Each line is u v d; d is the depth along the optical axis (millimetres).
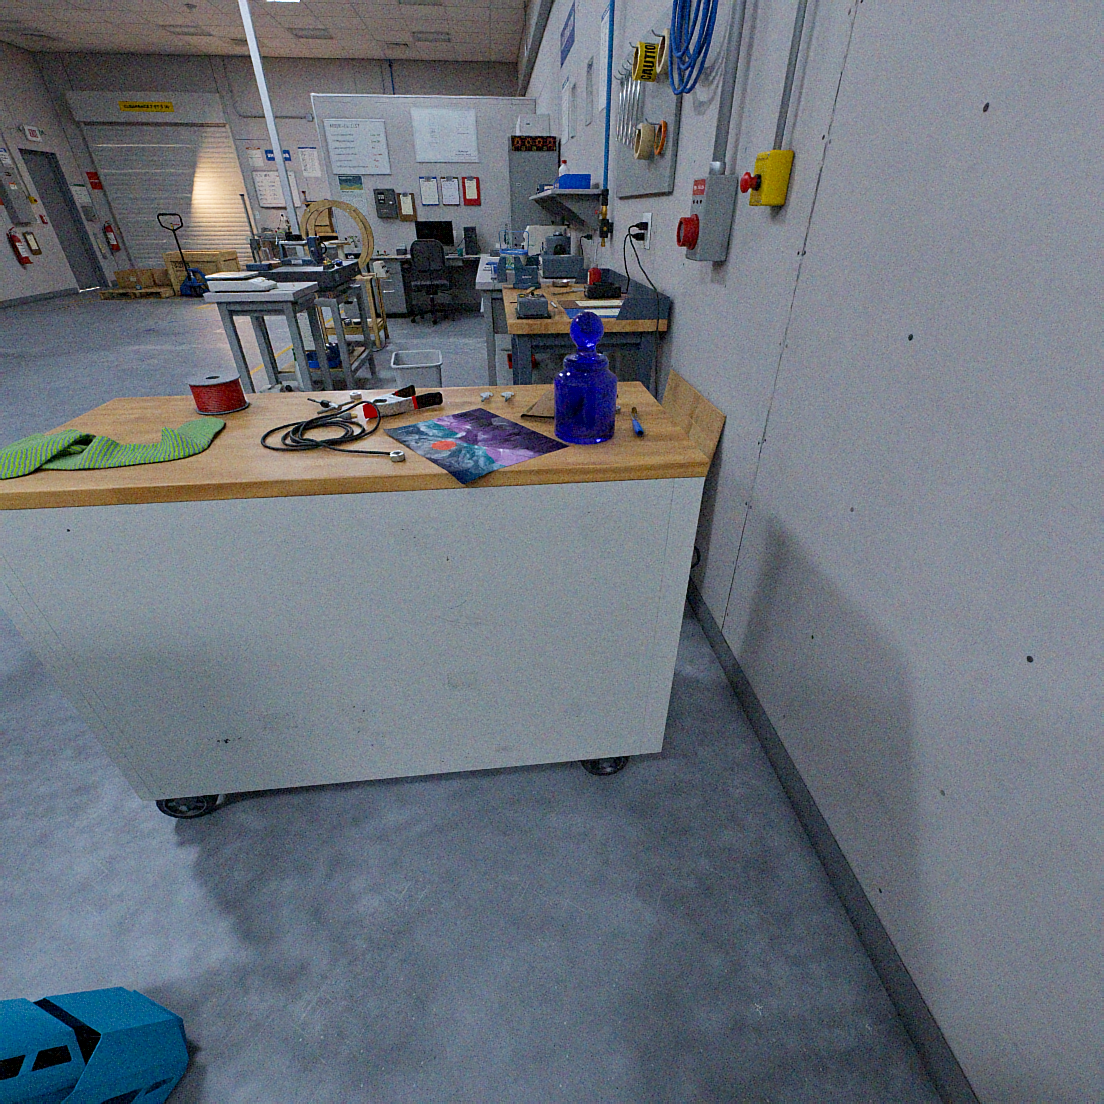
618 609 1021
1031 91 647
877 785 1006
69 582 867
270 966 1046
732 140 1440
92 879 1183
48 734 1513
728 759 1439
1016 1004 742
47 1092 707
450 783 1380
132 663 968
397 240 7458
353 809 1321
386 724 1124
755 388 1394
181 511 822
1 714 1573
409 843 1249
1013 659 715
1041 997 704
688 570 988
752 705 1516
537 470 846
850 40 958
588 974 1034
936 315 807
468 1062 927
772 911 1126
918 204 828
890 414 915
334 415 1044
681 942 1079
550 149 4775
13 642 1837
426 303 7922
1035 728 690
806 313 1145
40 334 6490
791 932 1093
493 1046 945
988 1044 792
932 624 851
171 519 828
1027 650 695
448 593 959
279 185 10422
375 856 1224
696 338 1787
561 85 4505
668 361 2098
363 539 882
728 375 1554
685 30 1609
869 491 980
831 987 1016
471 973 1036
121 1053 808
